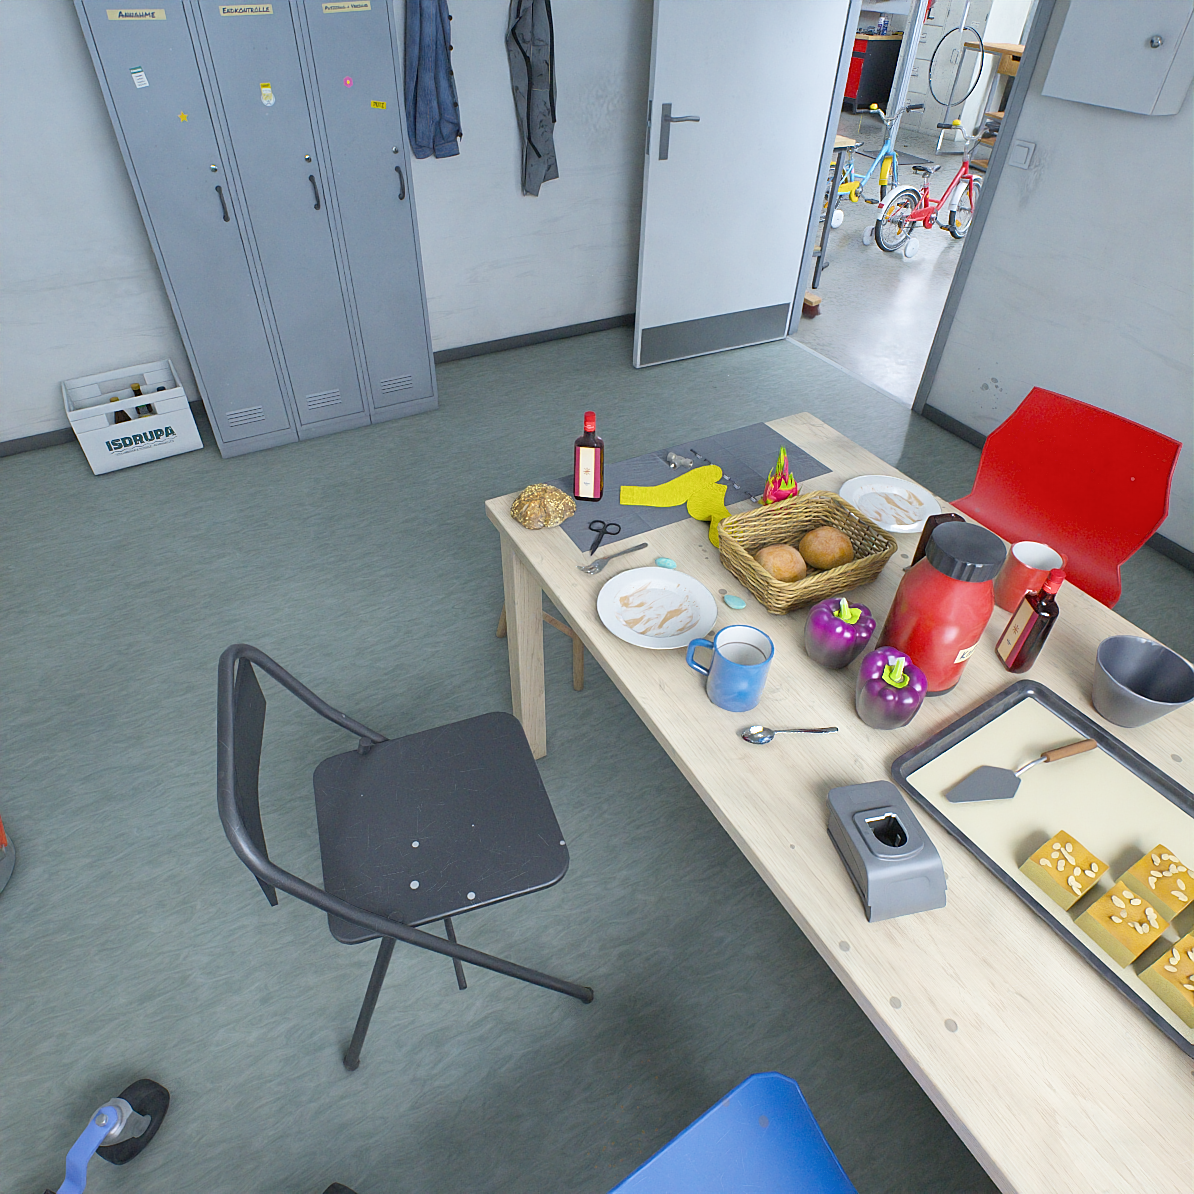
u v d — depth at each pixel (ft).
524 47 9.483
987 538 3.189
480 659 7.049
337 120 8.006
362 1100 4.344
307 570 7.977
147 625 7.304
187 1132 4.192
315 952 4.987
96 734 6.299
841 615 3.535
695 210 10.581
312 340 9.265
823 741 3.334
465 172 10.361
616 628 3.775
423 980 4.869
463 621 7.432
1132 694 3.197
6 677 6.756
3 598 7.557
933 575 3.220
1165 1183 2.117
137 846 5.534
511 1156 4.154
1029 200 8.577
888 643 3.514
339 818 4.085
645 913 5.240
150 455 9.475
